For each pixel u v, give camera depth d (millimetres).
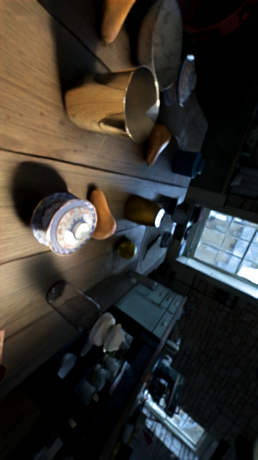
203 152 2464
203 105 2549
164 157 659
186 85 433
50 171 302
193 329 3621
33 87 239
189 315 3633
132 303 2755
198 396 3778
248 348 3127
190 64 420
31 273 344
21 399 1741
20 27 207
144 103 282
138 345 2460
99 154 382
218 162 2389
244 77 2200
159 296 3078
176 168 743
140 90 270
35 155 274
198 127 860
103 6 262
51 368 1672
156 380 1924
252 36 2040
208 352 3527
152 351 2101
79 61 277
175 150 723
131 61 365
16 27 204
